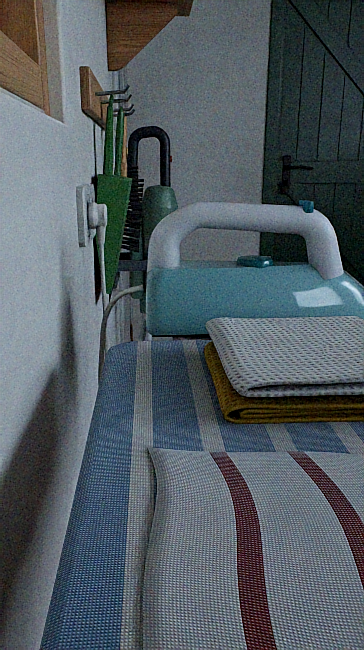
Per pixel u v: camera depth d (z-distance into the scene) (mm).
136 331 2935
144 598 223
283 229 605
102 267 821
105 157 1020
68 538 264
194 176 2727
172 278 582
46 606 512
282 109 2758
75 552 252
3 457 367
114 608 220
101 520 274
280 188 2866
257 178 2749
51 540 539
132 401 411
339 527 268
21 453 418
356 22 2670
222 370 438
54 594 231
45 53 656
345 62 2703
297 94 2743
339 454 334
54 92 675
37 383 479
